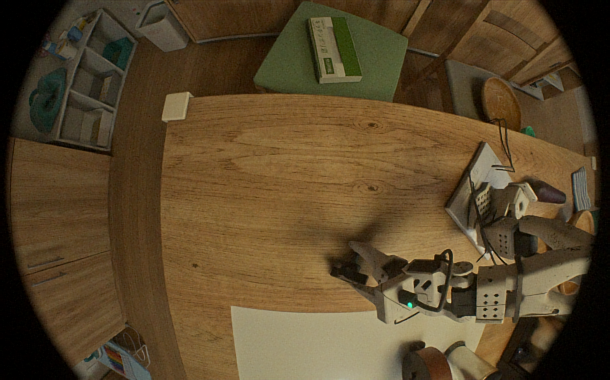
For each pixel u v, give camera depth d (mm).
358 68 533
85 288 660
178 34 898
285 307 289
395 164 296
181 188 295
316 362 283
